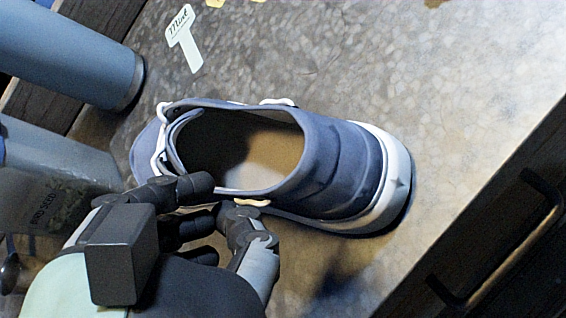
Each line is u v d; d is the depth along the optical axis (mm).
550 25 322
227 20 545
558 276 805
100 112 675
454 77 356
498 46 341
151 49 632
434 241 335
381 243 359
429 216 341
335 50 434
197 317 172
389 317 369
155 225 182
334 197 320
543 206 845
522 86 323
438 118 355
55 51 538
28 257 655
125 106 618
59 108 697
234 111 464
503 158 320
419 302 445
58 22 545
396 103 381
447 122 350
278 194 324
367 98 399
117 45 601
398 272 345
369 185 326
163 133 423
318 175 308
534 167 403
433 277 419
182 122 389
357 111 402
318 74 439
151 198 264
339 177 314
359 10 428
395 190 337
